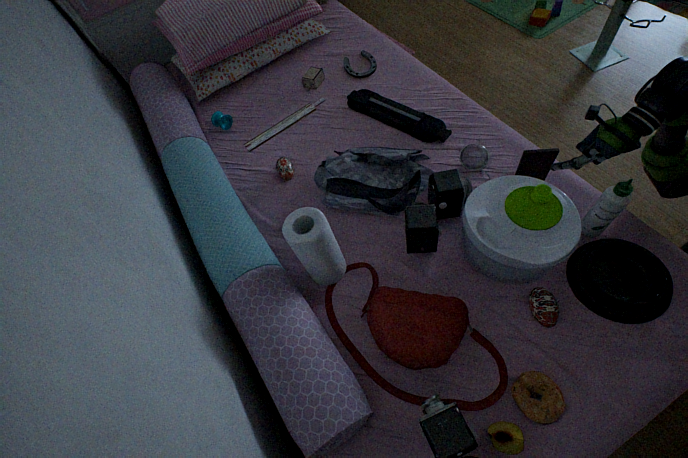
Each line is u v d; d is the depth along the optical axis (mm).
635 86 1817
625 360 754
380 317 790
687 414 1137
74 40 1274
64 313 402
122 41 1468
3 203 418
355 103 1253
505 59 2066
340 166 1070
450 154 1094
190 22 1212
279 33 1377
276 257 933
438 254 941
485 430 734
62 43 1096
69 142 696
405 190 1026
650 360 748
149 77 1308
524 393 733
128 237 682
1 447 261
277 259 926
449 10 2382
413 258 946
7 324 326
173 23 1277
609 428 703
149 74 1319
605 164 1624
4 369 298
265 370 744
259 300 799
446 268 918
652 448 1110
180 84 1493
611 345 770
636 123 702
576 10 2169
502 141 1088
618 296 769
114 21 1411
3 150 480
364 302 906
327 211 1064
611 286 823
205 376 635
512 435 694
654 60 1882
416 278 913
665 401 716
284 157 1138
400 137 1164
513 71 2008
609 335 780
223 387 679
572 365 765
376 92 1290
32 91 680
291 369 715
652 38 1962
